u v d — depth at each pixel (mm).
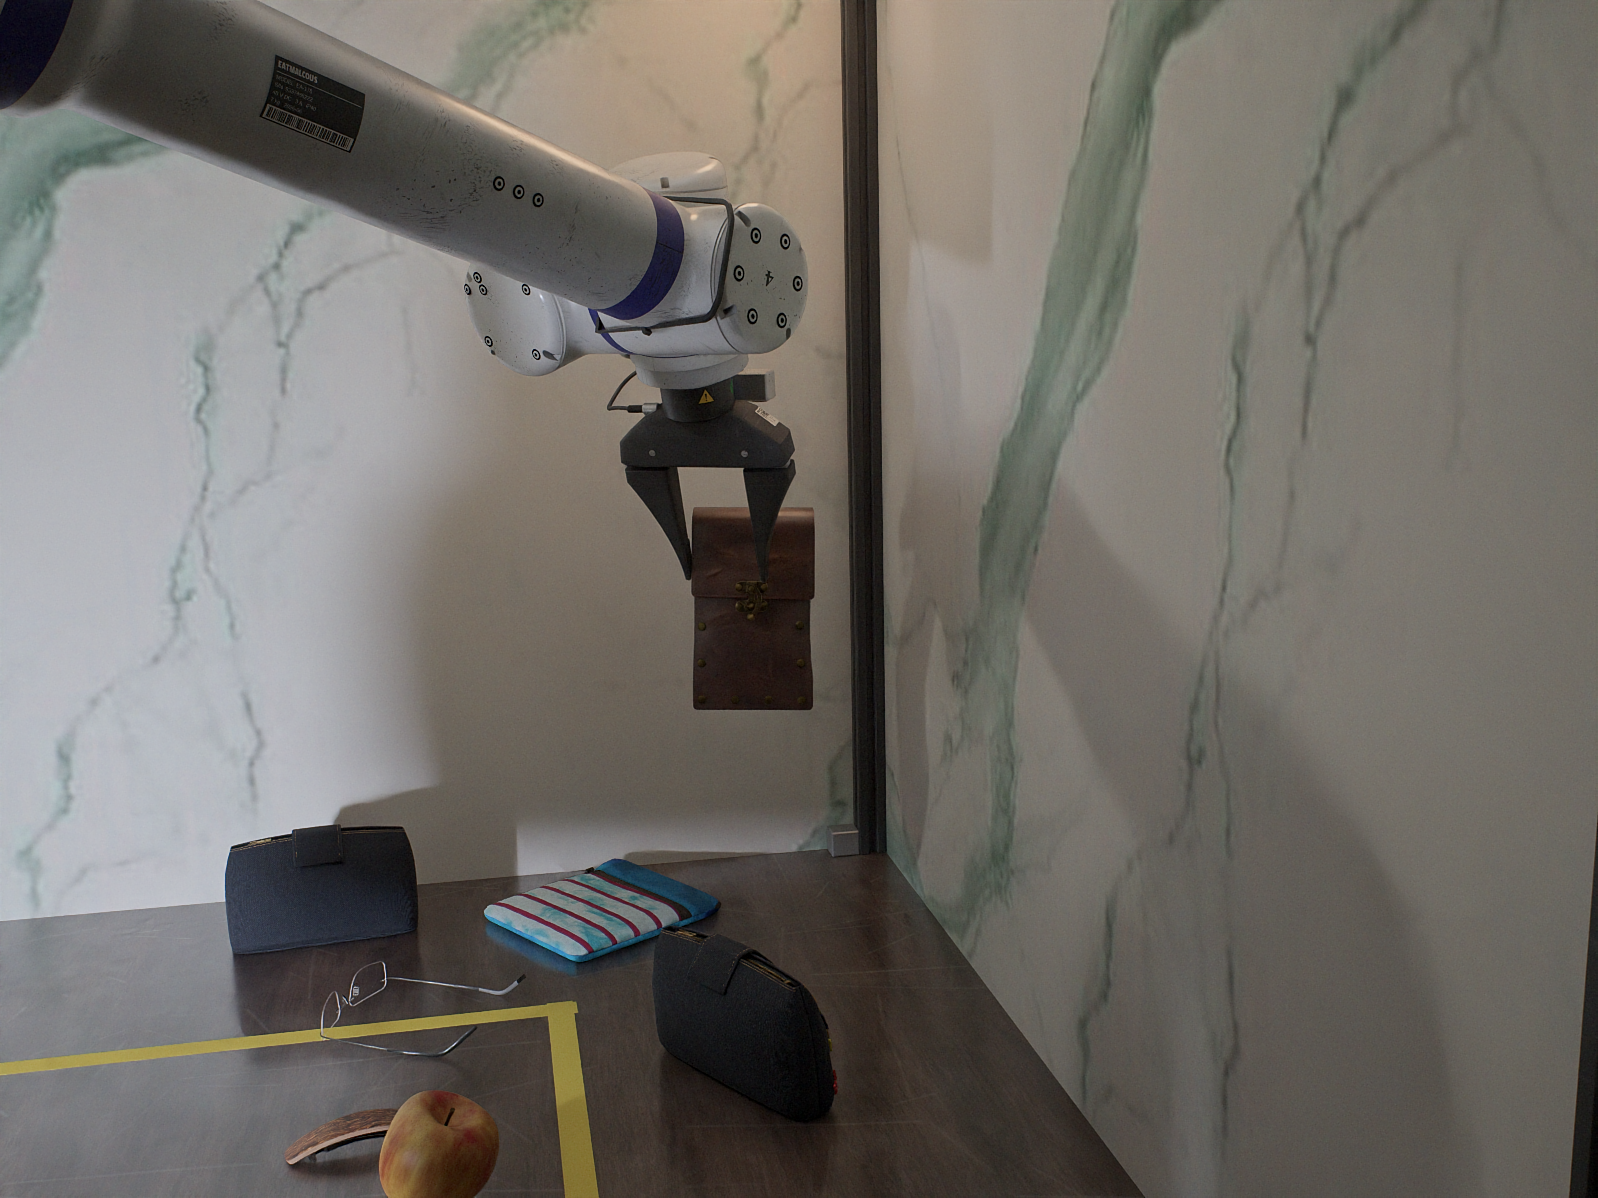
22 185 1415
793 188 1548
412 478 1527
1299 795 780
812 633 1632
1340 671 735
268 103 775
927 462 1418
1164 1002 960
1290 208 756
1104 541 1013
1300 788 779
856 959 1389
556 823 1616
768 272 1036
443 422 1523
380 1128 1085
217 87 755
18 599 1477
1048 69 1064
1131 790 992
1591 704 566
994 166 1187
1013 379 1171
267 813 1557
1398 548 682
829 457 1603
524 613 1571
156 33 725
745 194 1540
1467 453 629
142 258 1445
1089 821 1068
